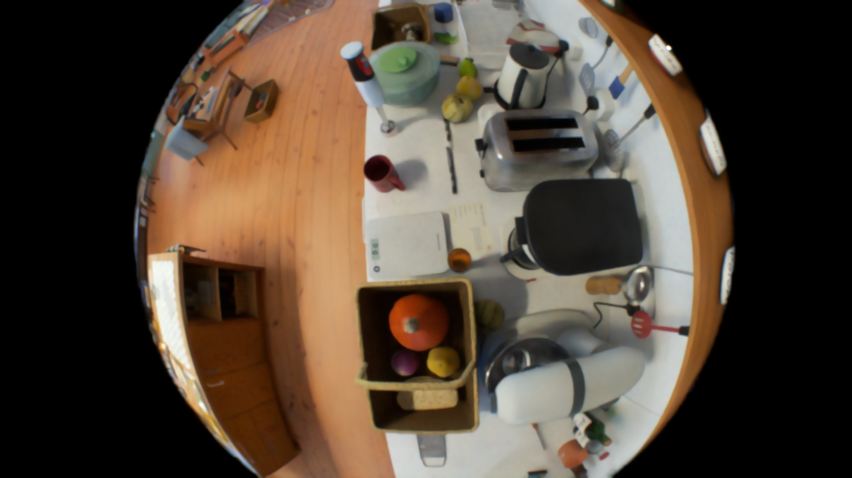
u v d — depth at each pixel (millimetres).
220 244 1816
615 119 564
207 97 1659
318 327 1635
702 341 94
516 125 649
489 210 783
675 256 387
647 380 417
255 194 1845
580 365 405
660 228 445
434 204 800
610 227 448
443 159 820
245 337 1362
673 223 392
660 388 338
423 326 615
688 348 102
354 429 1493
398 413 651
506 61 674
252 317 1558
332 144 1839
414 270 756
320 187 1790
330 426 1505
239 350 1262
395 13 904
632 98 451
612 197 457
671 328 321
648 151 450
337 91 1927
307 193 1793
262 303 1696
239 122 2022
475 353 580
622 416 477
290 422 1522
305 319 1651
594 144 594
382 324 731
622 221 447
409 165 827
